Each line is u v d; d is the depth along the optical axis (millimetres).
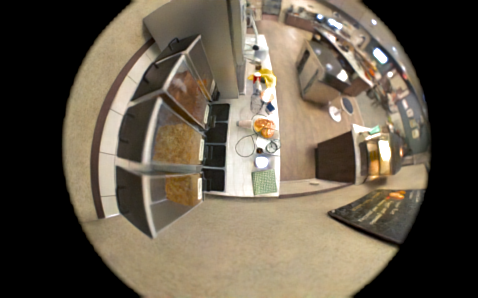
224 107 746
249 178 663
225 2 107
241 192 645
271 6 2601
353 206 275
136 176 117
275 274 99
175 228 235
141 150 126
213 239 232
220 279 84
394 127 1436
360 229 127
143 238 113
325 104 1584
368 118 1712
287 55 2053
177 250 138
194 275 77
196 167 666
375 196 238
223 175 653
